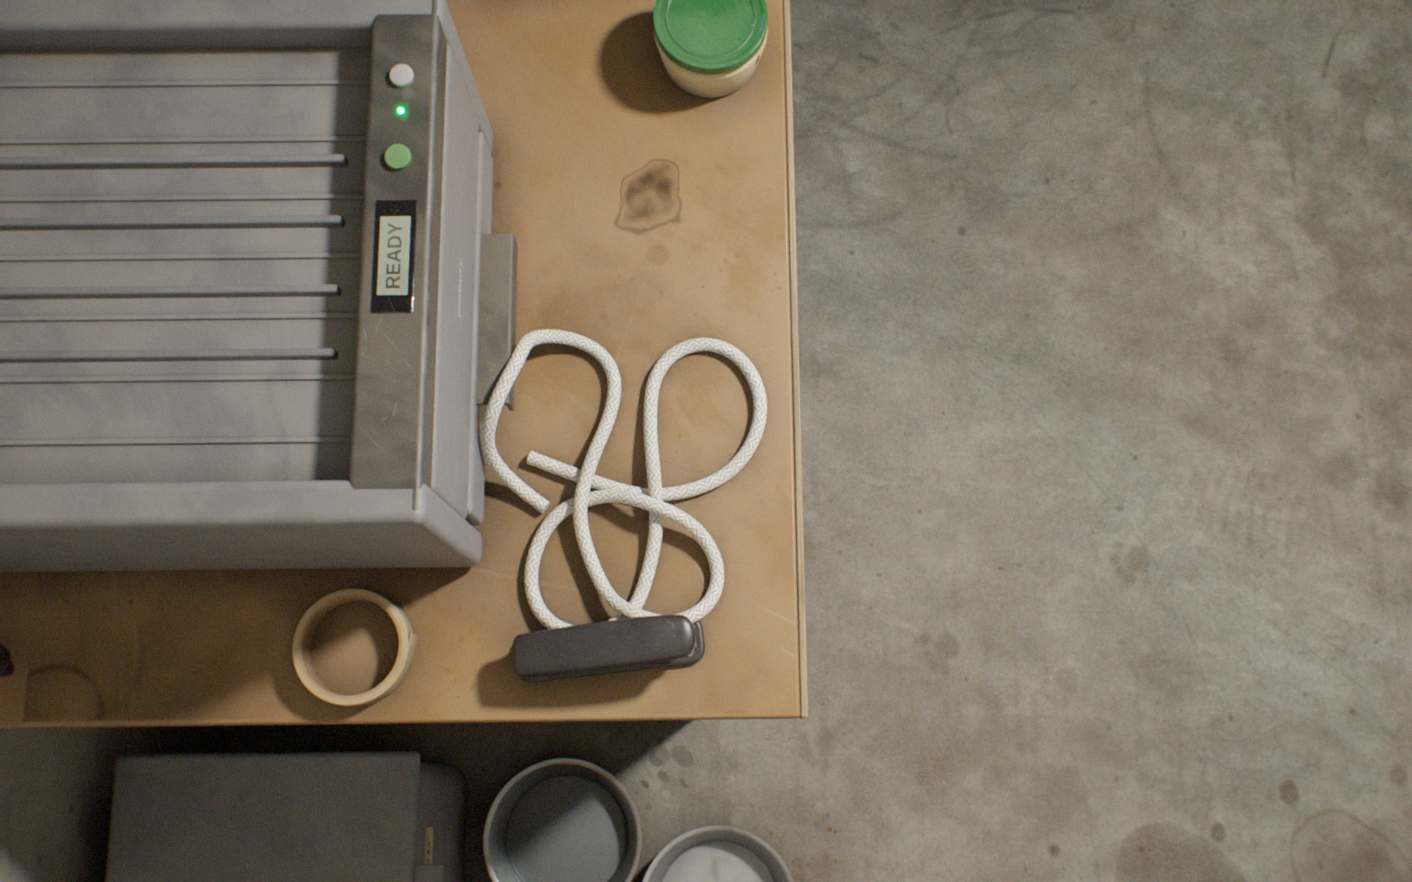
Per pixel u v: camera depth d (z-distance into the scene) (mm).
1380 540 1831
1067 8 2005
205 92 948
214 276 918
